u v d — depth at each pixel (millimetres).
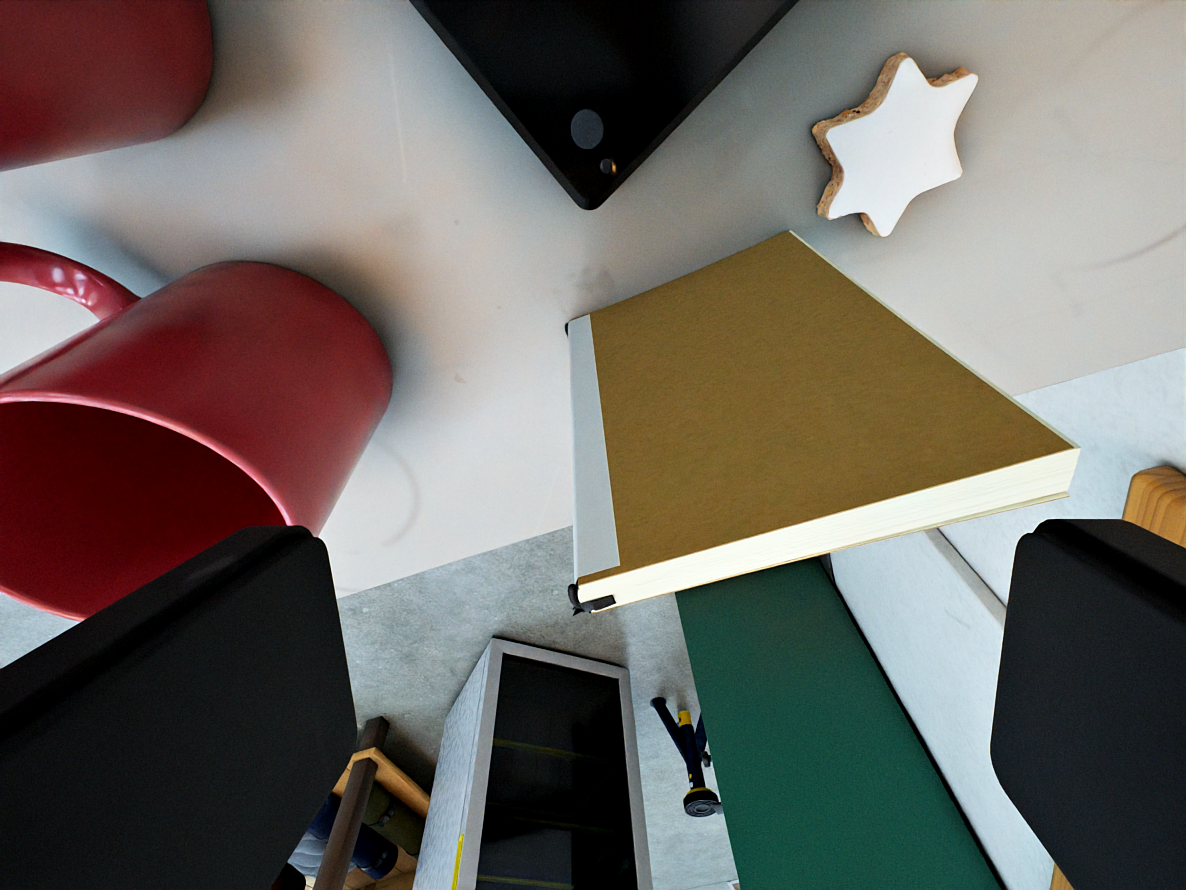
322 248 205
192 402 139
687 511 115
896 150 189
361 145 188
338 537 284
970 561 681
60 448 178
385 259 208
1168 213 218
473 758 1456
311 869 2113
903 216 211
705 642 1522
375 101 182
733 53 163
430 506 276
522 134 173
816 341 148
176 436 218
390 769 1880
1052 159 205
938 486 100
